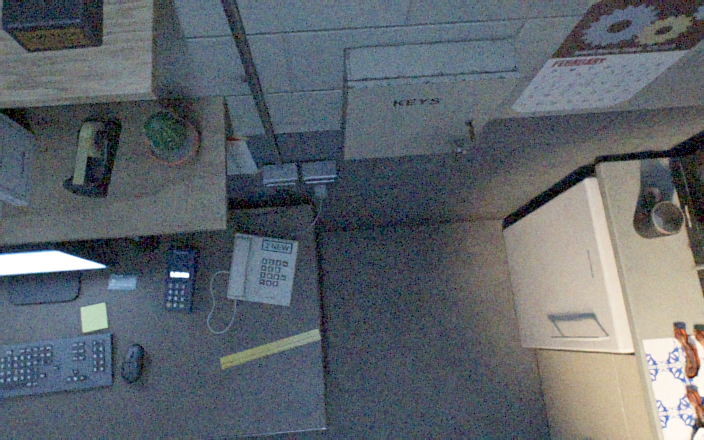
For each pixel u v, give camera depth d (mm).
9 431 1451
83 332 1519
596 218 1554
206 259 1591
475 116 1000
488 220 2418
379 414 2184
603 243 1534
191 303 1531
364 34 833
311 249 1607
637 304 1425
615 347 1481
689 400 1350
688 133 1438
